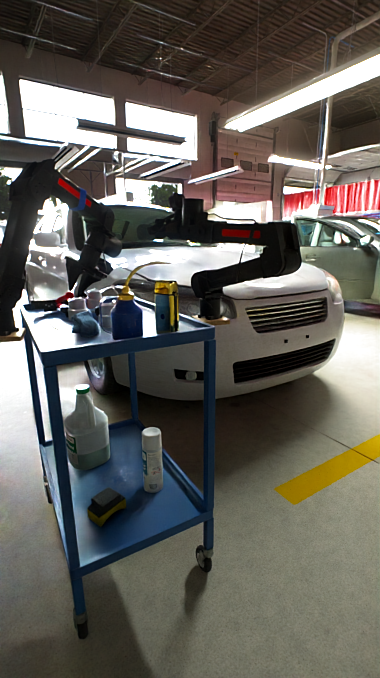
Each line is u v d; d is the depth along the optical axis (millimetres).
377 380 2668
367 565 1143
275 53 8630
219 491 1489
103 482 1188
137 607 1016
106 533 979
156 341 810
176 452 1768
